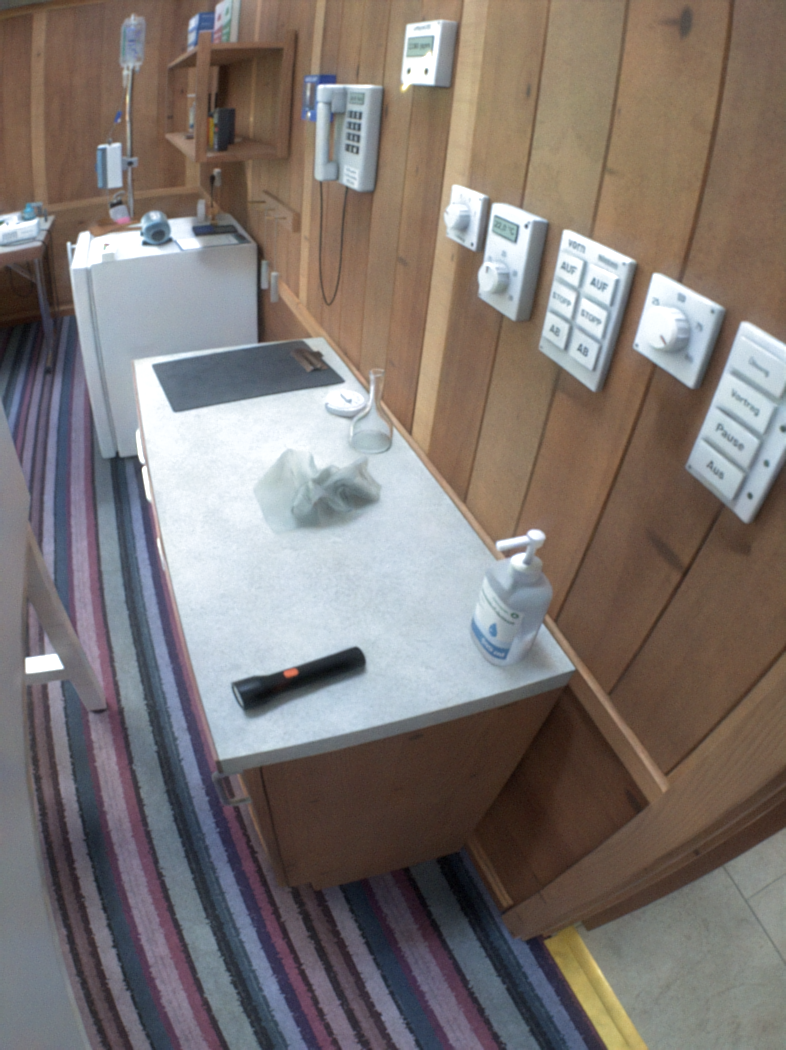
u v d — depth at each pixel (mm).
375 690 711
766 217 388
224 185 2461
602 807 772
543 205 646
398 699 703
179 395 1191
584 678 765
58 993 424
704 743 577
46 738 1400
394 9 787
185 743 1448
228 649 741
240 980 981
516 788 1015
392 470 1043
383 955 1057
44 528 2005
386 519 947
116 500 2145
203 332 2064
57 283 3312
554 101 561
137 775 1360
